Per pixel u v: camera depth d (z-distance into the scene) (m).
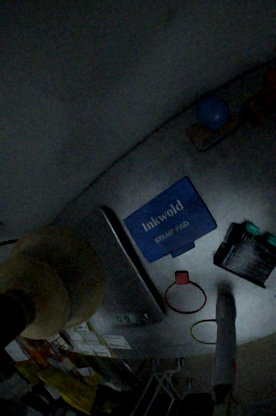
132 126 0.185
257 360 0.923
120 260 0.246
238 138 0.170
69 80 0.085
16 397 1.705
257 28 0.066
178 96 0.164
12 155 0.114
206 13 0.056
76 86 0.093
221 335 0.136
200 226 0.194
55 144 0.140
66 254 0.093
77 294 0.080
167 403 1.296
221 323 0.155
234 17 0.057
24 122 0.094
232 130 0.162
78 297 0.081
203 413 0.878
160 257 0.222
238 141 0.171
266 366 0.872
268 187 0.163
